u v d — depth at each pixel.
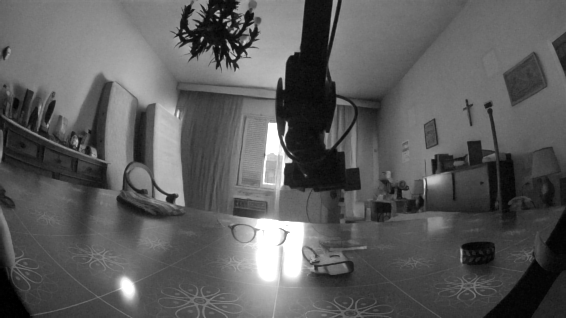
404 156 3.440
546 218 0.361
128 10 2.097
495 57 1.718
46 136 0.744
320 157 0.346
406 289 0.207
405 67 3.509
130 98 2.377
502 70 1.630
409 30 2.685
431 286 0.202
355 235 0.614
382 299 0.187
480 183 1.387
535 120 1.240
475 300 0.138
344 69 3.669
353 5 2.369
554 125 1.050
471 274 0.208
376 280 0.248
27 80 0.617
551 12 1.018
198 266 0.228
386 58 3.313
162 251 0.236
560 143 0.977
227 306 0.145
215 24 1.717
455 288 0.180
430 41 2.842
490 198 1.271
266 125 4.411
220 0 1.757
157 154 2.562
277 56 3.363
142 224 0.336
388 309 0.161
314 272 0.276
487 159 1.444
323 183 0.386
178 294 0.137
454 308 0.136
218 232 0.475
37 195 0.126
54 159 0.824
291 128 0.355
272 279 0.240
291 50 3.217
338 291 0.215
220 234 0.457
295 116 0.285
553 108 1.069
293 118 0.289
